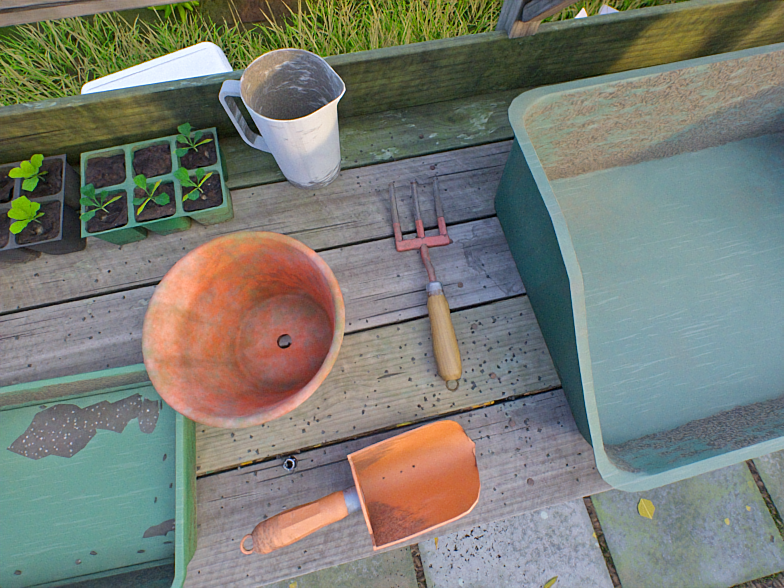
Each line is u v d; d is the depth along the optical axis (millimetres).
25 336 452
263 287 432
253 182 527
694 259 497
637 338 461
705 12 526
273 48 1639
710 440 387
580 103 397
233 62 1648
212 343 396
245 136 478
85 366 442
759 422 398
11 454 407
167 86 452
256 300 449
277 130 393
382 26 1655
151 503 395
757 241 507
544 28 495
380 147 550
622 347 458
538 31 494
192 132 492
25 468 403
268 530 338
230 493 403
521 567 1089
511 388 444
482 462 418
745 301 480
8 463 404
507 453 421
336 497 360
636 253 498
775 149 557
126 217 452
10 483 398
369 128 560
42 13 198
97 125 476
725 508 1148
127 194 461
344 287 480
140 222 461
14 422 418
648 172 540
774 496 1161
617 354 455
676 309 474
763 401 435
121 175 474
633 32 531
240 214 511
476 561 1092
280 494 404
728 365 453
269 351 442
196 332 370
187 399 300
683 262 495
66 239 455
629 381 445
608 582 1081
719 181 537
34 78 1601
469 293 480
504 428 430
